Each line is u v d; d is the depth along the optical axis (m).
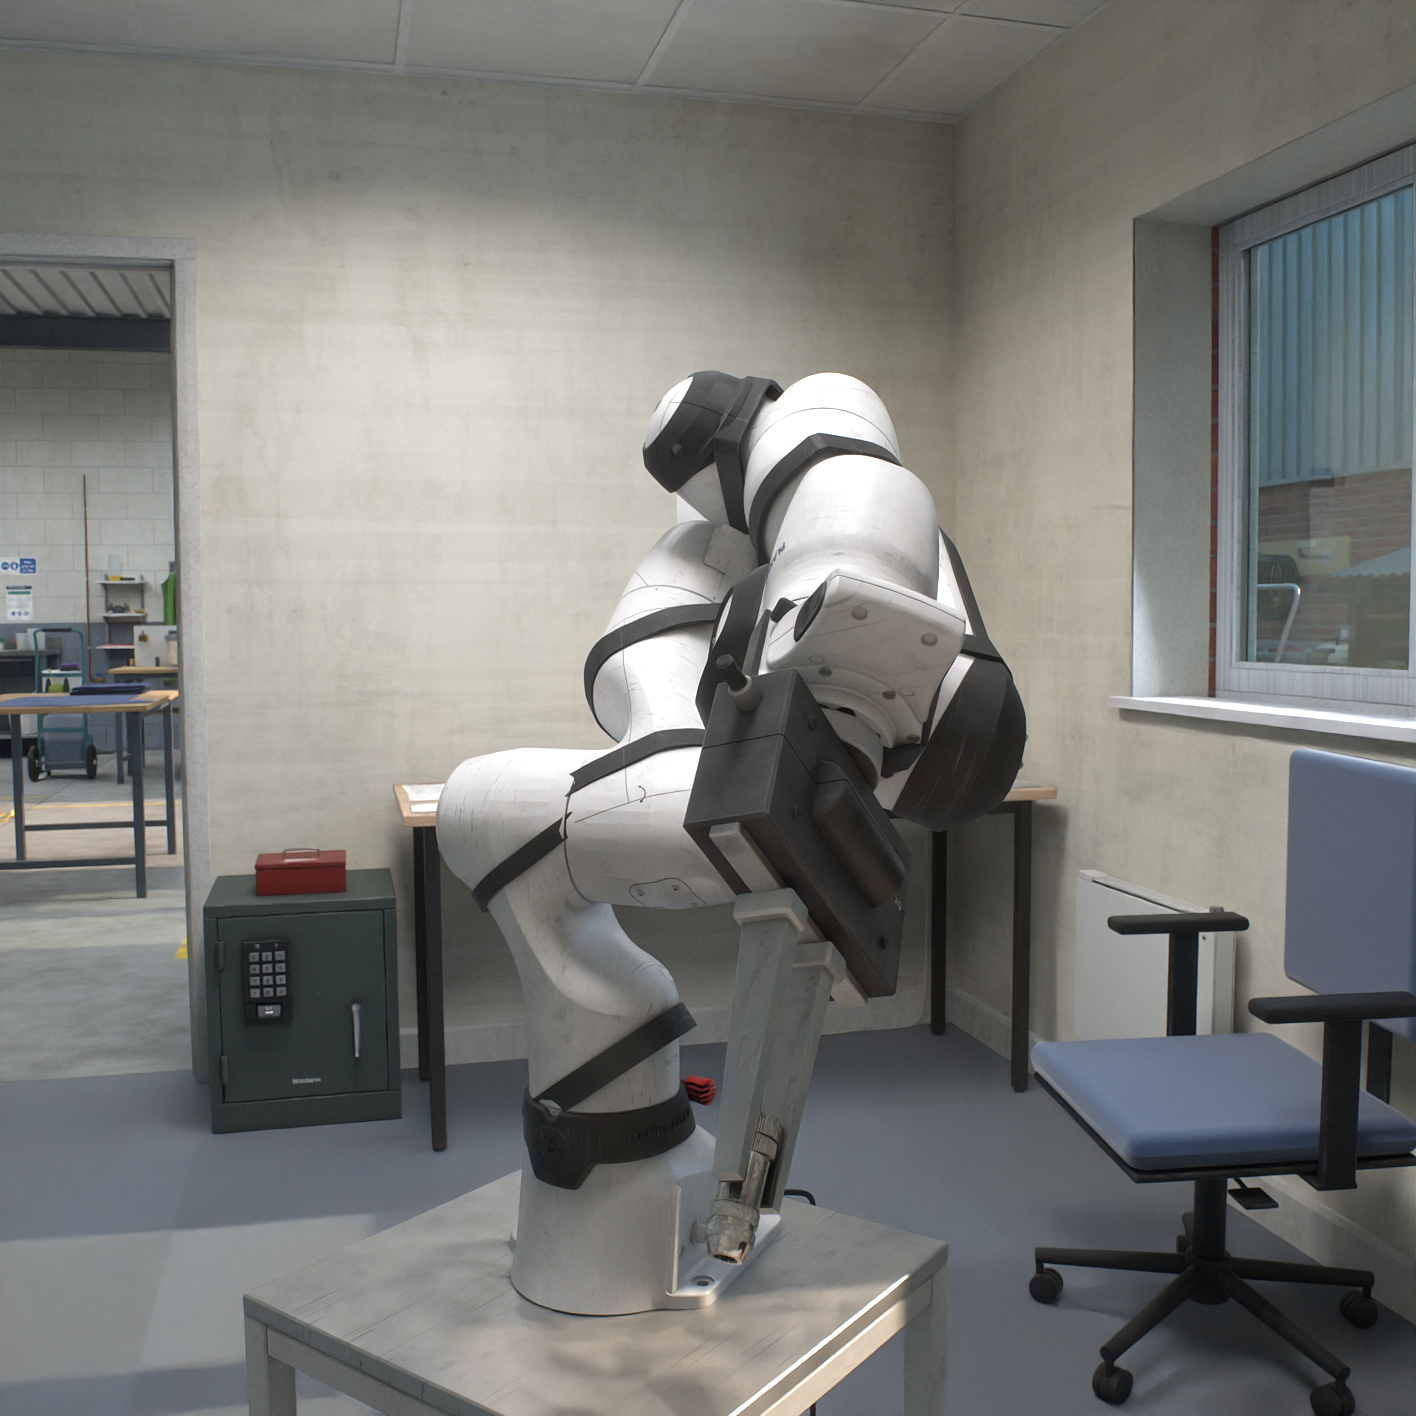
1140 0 2.903
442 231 3.472
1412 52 2.159
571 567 3.607
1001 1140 3.040
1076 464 3.232
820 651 0.618
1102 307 3.099
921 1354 1.062
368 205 3.422
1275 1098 2.050
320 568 3.447
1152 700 2.916
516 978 3.635
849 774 0.623
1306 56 2.405
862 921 0.607
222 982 3.071
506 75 3.436
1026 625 3.490
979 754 0.745
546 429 3.569
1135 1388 2.037
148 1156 2.954
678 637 1.055
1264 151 2.530
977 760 0.746
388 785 3.522
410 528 3.497
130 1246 2.521
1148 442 3.009
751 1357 0.904
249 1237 2.567
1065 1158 2.932
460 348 3.501
